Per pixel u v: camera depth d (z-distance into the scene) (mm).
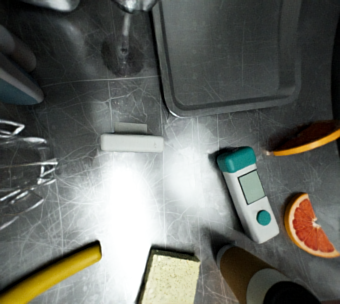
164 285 254
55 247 239
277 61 316
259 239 279
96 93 249
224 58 293
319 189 343
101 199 251
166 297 255
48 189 236
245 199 272
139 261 264
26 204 231
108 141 203
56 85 238
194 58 280
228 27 294
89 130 247
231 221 301
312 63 336
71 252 243
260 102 290
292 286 206
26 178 230
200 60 283
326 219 344
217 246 295
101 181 251
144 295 247
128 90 260
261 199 279
